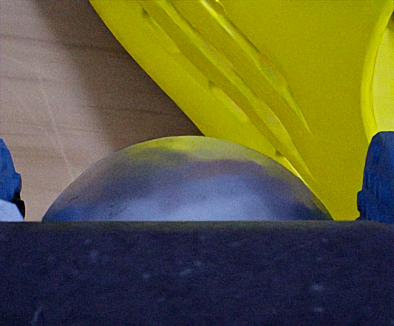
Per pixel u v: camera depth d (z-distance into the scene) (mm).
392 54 295
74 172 296
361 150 240
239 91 263
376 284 51
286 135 265
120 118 299
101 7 277
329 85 238
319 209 130
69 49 295
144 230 55
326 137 249
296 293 50
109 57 298
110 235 54
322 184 262
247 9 244
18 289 51
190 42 262
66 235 55
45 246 54
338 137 245
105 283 51
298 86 246
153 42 275
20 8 291
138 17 273
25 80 291
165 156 127
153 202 121
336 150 248
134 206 121
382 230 55
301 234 54
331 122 244
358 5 224
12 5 290
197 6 252
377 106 293
